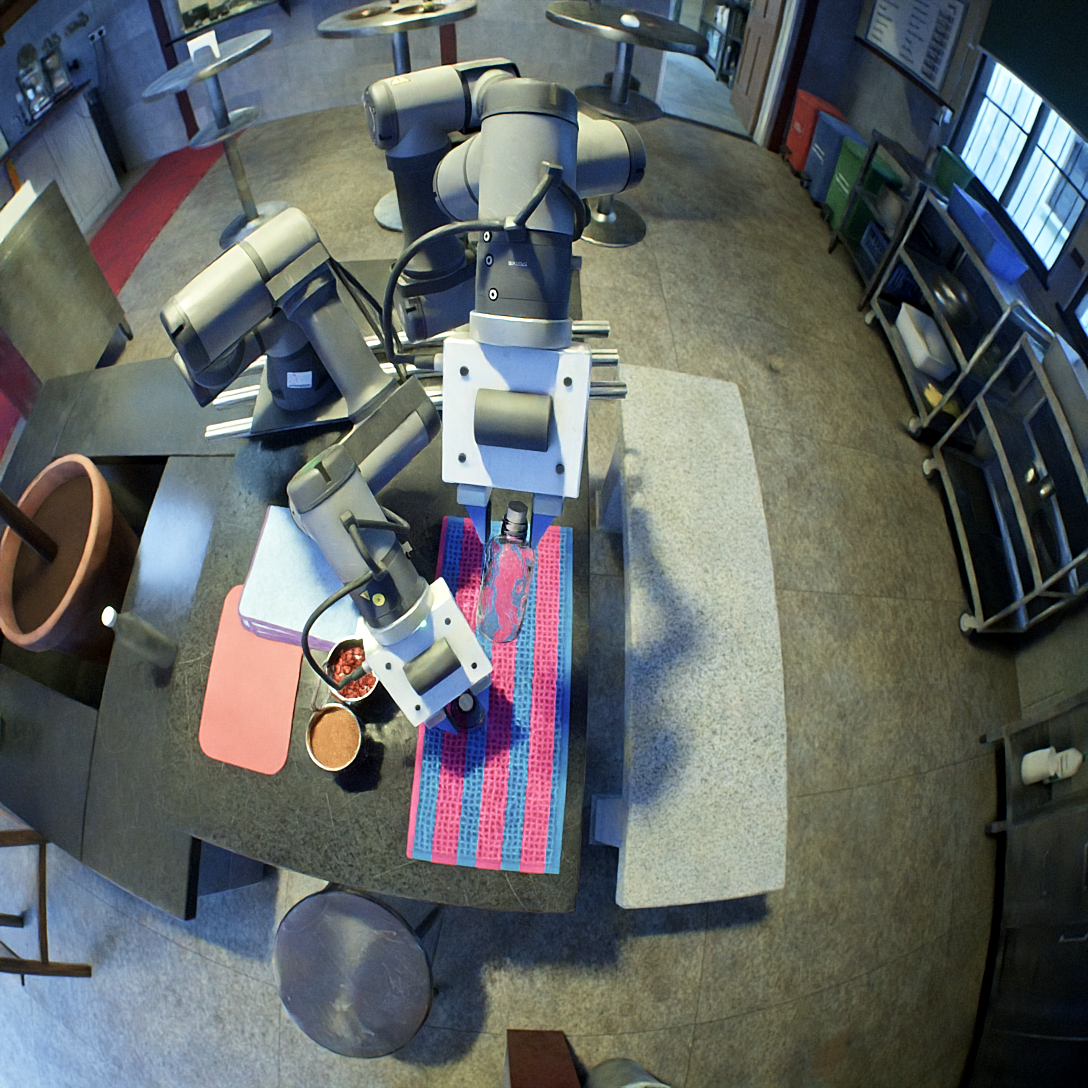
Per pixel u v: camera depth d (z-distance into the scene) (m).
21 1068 0.630
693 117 2.964
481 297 0.289
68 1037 0.786
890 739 1.204
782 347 1.859
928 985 0.809
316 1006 0.657
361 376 0.472
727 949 1.023
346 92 2.936
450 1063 0.934
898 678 1.282
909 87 1.385
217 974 1.002
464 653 0.472
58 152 2.050
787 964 0.974
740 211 2.328
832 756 1.210
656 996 0.990
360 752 0.540
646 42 1.154
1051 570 0.865
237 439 1.133
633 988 1.006
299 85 2.834
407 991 0.677
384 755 0.581
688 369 1.783
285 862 0.525
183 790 0.554
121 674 0.903
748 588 0.959
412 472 0.733
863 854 1.072
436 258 0.547
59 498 1.036
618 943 1.062
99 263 2.414
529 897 0.512
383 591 0.419
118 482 1.298
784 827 0.765
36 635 0.820
